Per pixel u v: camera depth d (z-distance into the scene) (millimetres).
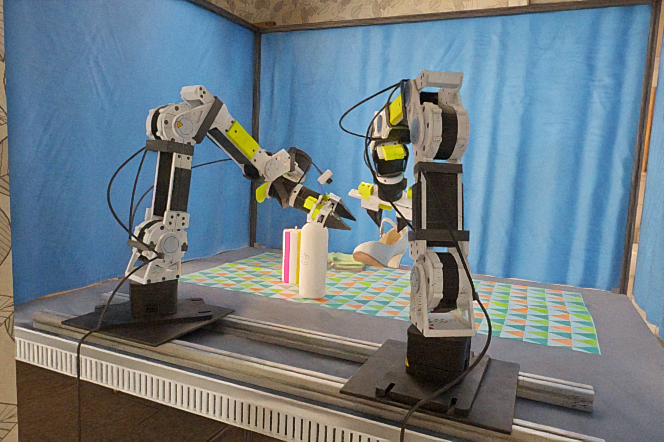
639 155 1393
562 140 1487
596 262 1489
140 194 1416
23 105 1072
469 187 1623
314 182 1839
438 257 705
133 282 905
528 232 1563
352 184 1776
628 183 1434
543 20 1485
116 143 1328
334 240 1836
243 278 1424
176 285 929
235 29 1767
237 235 1880
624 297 1404
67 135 1183
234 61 1778
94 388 2568
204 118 948
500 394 680
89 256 1272
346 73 1755
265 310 1131
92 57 1229
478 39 1563
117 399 2462
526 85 1516
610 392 783
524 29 1505
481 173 1597
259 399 715
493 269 1606
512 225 1570
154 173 1455
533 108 1521
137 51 1361
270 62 1878
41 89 1116
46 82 1126
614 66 1418
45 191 1148
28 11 1068
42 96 1120
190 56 1563
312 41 1797
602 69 1433
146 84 1398
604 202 1465
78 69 1193
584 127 1468
